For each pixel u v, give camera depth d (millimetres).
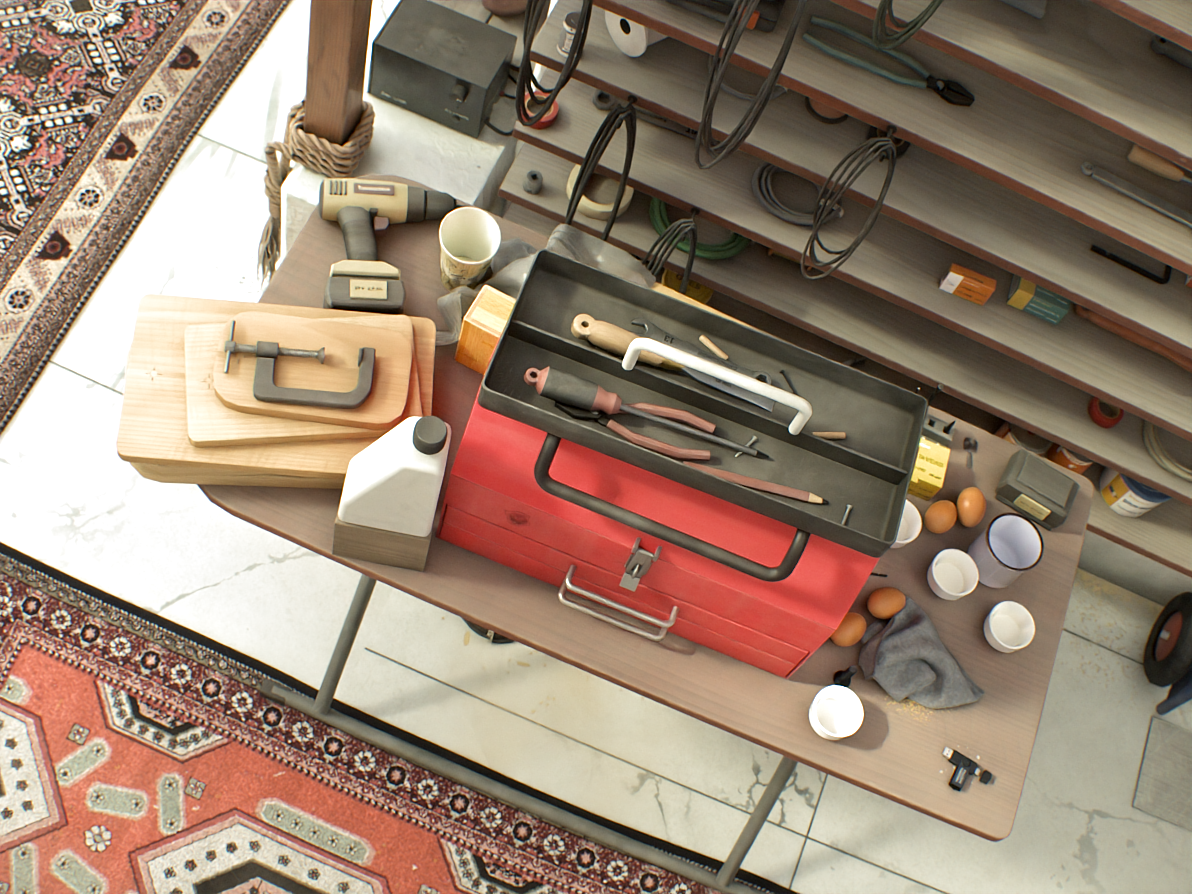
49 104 2977
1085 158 1930
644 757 2642
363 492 1751
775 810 2645
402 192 2126
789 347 1721
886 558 2085
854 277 2175
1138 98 1768
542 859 2519
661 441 1676
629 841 2535
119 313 2812
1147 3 1599
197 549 2643
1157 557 2508
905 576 2079
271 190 2559
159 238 2900
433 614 2680
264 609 2621
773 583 1778
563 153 2178
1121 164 1940
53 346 2747
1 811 2366
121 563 2602
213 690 2531
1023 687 2041
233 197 2974
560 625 1949
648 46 2070
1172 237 1902
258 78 3114
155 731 2480
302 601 2641
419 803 2519
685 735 2674
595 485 1752
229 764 2482
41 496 2624
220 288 2879
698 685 1950
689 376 1710
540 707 2644
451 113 2490
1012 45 1761
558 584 1954
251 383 1884
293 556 2674
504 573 1965
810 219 2183
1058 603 2109
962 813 1943
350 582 2675
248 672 2558
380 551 1899
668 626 1879
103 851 2375
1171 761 2835
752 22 1884
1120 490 2472
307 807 2478
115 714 2478
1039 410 2347
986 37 1757
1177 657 2760
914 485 2114
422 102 2492
